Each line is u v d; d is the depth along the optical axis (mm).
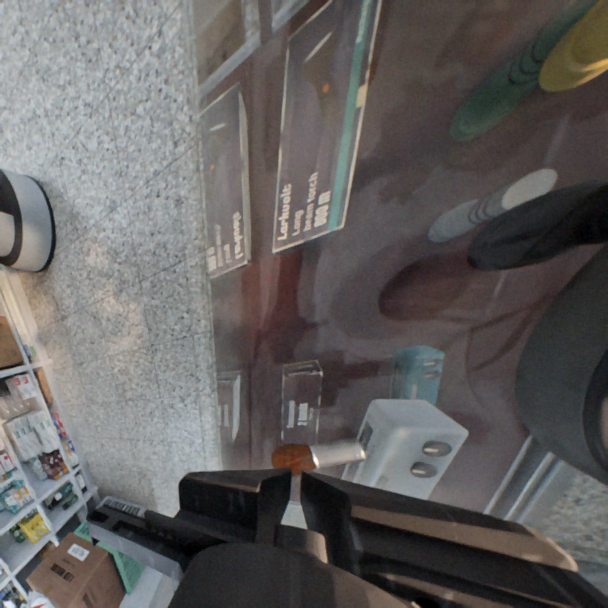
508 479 437
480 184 298
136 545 89
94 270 1119
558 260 293
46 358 1624
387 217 349
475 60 267
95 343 1331
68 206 1044
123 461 1711
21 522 1601
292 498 647
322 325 445
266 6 295
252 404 995
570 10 177
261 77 354
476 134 280
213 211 773
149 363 1190
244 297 835
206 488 82
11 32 857
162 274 954
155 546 92
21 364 1509
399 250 356
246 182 699
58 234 1138
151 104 736
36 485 1786
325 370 475
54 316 1414
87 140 882
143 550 88
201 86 661
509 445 385
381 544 51
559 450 87
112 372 1361
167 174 795
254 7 293
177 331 1030
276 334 493
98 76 777
